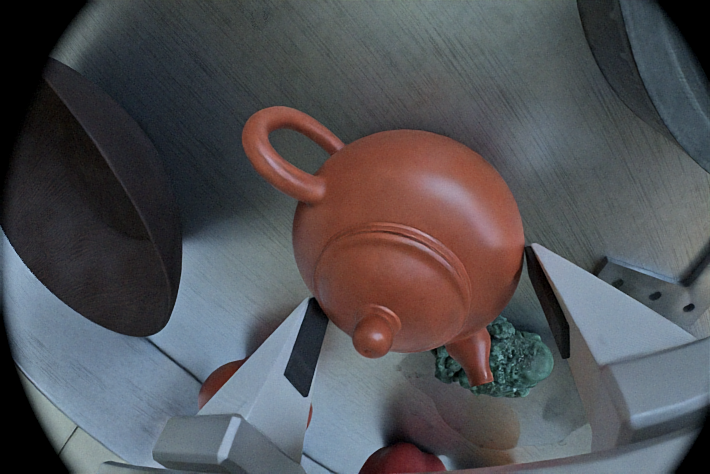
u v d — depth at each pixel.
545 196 0.125
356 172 0.088
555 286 0.076
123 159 0.114
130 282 0.208
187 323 0.263
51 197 0.195
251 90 0.132
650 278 0.127
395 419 0.262
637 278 0.129
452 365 0.168
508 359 0.154
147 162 0.132
